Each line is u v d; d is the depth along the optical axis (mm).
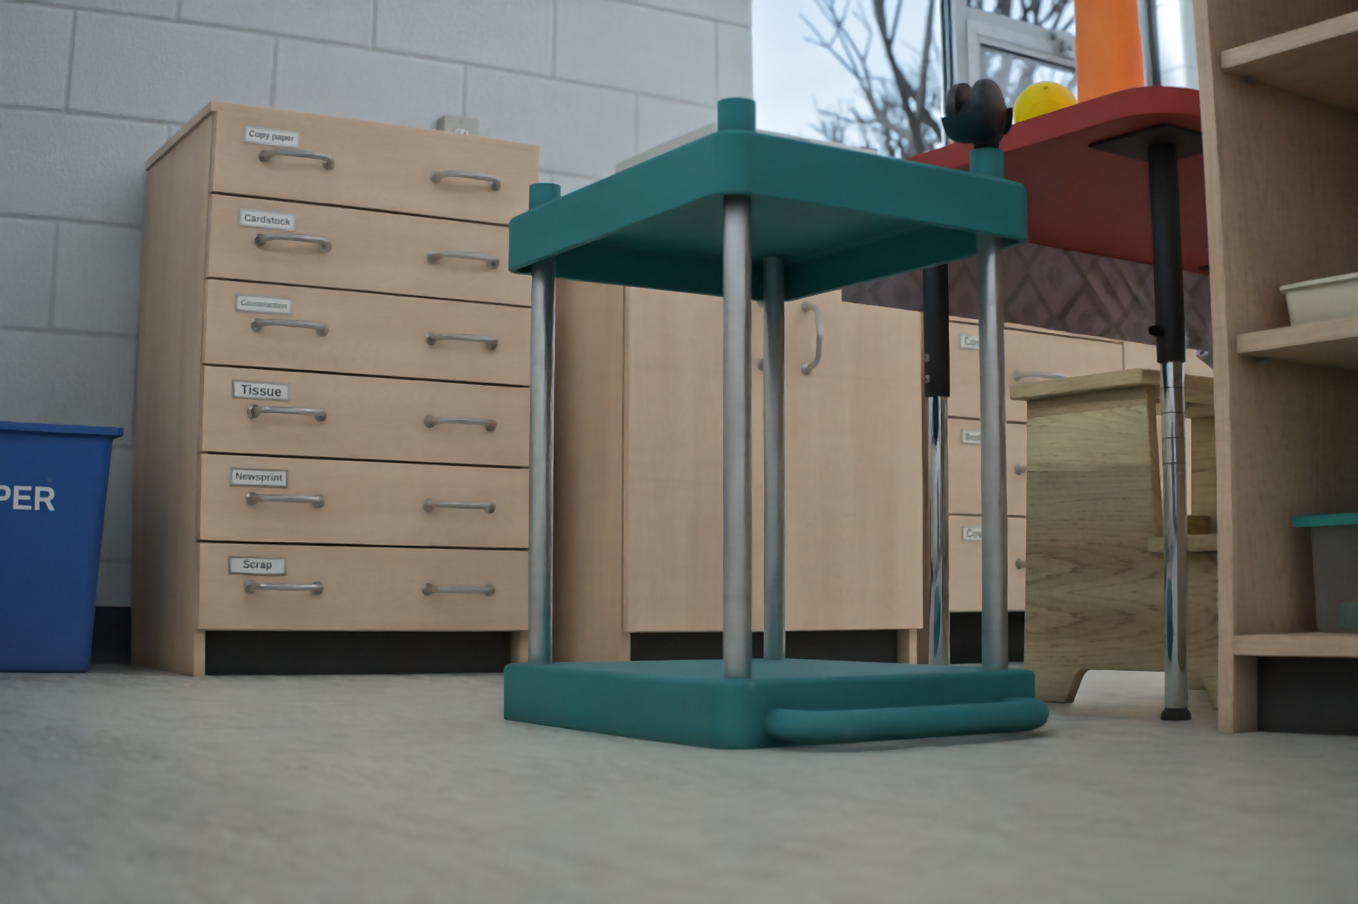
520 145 2893
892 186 1515
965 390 3196
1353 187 1632
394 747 1381
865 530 3014
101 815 894
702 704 1414
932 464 1989
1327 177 1608
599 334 2864
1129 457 1910
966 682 1523
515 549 2866
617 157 3518
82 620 2527
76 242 2903
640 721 1498
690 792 1076
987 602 1584
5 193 2836
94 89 2932
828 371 2994
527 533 2838
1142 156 1753
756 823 924
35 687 2096
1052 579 1999
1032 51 4377
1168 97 1606
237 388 2582
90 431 2523
